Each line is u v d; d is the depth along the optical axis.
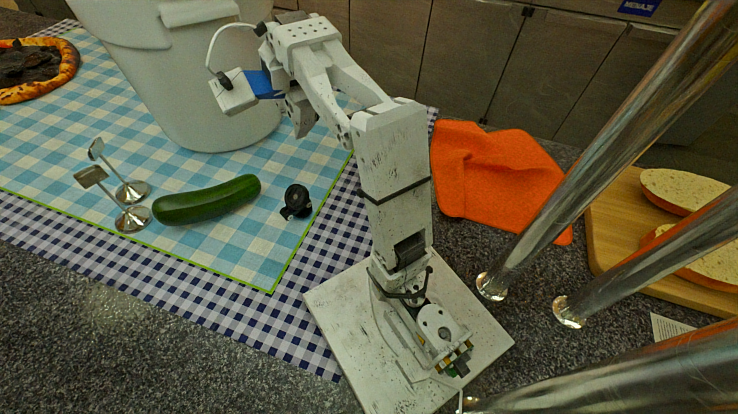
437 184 0.531
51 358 0.352
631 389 0.129
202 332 0.375
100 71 0.701
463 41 1.531
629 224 0.473
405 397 0.327
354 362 0.345
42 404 0.325
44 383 0.337
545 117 1.672
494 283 0.390
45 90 0.637
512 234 0.478
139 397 0.332
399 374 0.340
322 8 1.648
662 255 0.269
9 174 0.509
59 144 0.556
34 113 0.604
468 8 1.420
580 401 0.158
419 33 1.574
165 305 0.391
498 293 0.405
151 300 0.394
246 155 0.556
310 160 0.555
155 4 0.344
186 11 0.353
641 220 0.478
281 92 0.336
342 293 0.393
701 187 0.477
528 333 0.388
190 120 0.482
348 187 0.522
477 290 0.419
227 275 0.417
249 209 0.485
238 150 0.563
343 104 0.660
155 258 0.430
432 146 0.591
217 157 0.551
